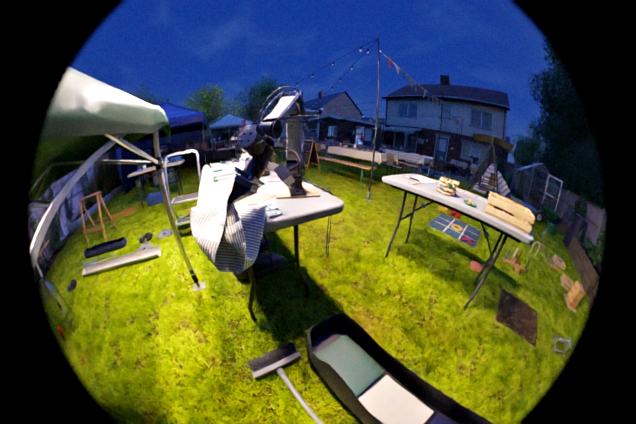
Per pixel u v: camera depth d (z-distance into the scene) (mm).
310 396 529
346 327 860
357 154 3838
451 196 949
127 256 1085
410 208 2700
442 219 2339
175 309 834
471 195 1039
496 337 560
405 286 1198
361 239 1821
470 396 306
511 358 357
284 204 694
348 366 647
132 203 2516
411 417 332
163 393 308
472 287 1062
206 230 448
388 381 545
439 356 624
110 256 1033
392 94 11833
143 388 253
